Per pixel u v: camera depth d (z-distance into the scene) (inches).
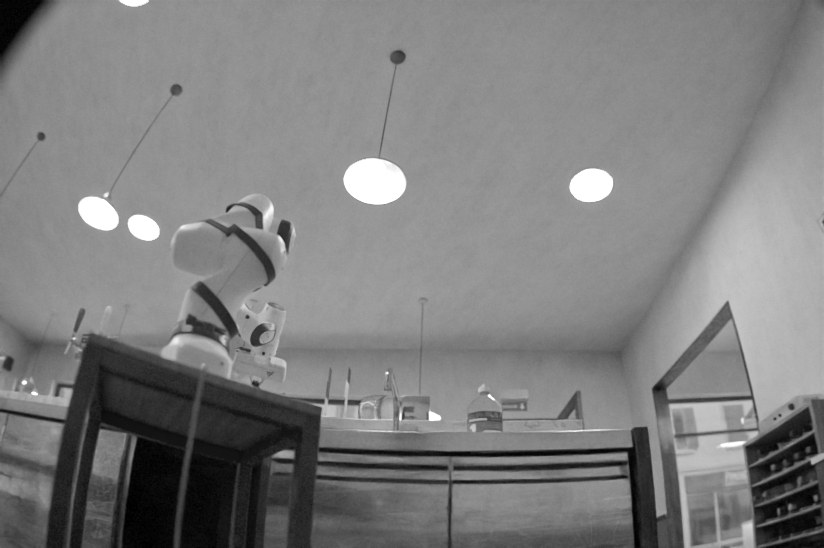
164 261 160.53
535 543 35.19
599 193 128.10
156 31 77.78
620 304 185.60
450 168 126.39
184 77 92.12
